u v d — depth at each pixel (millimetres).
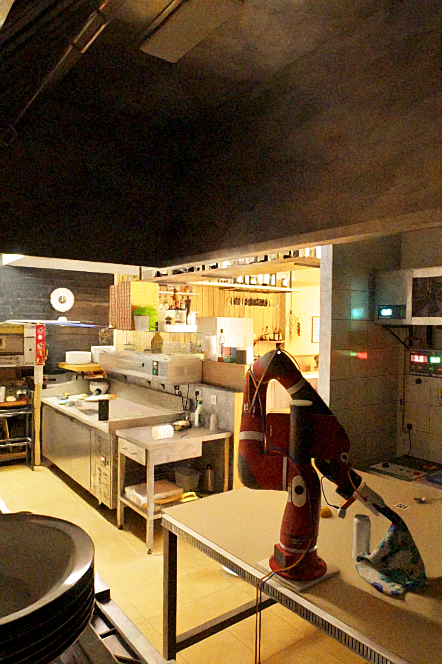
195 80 1281
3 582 470
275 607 2894
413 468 3137
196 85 1309
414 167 915
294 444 1652
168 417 4333
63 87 1325
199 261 1455
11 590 456
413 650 1257
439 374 3166
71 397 5649
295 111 1173
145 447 3544
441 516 2171
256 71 1230
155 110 1469
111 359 5317
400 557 1625
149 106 1441
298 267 3706
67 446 4891
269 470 1725
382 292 3238
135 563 3409
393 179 952
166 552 2199
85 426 4515
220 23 1000
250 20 1018
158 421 4270
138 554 3545
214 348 4577
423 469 3116
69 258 1441
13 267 6363
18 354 5485
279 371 1786
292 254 3549
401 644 1282
